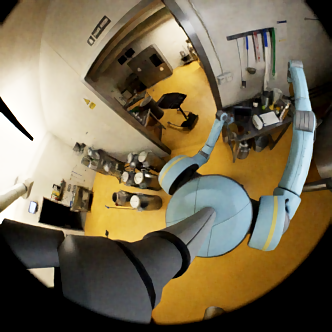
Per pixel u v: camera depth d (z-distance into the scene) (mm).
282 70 396
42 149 1962
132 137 1813
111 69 5928
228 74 681
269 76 501
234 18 283
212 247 112
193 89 3169
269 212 94
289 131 755
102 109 1276
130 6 318
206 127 2072
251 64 543
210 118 2131
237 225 121
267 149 996
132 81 6761
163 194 1741
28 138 916
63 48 468
